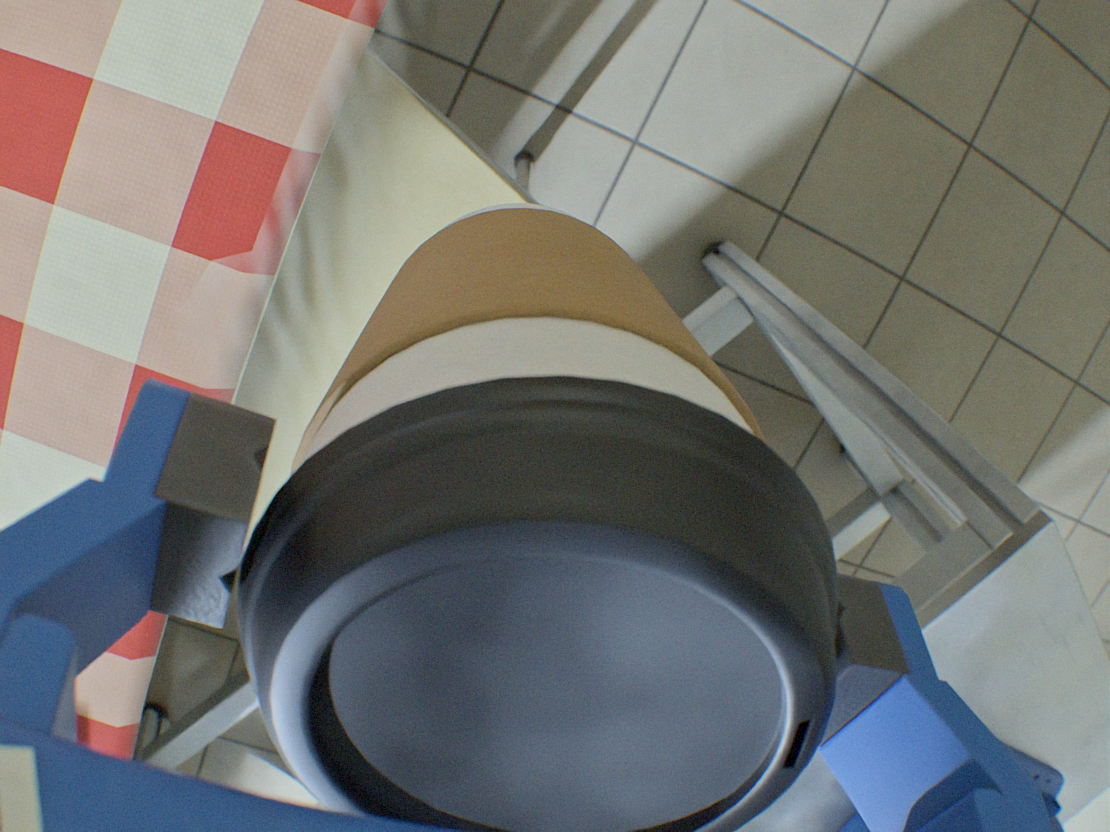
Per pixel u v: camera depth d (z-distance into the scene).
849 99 1.015
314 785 0.092
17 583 0.063
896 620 0.110
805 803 0.570
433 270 0.127
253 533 0.089
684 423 0.084
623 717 0.089
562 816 0.097
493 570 0.079
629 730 0.090
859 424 1.043
